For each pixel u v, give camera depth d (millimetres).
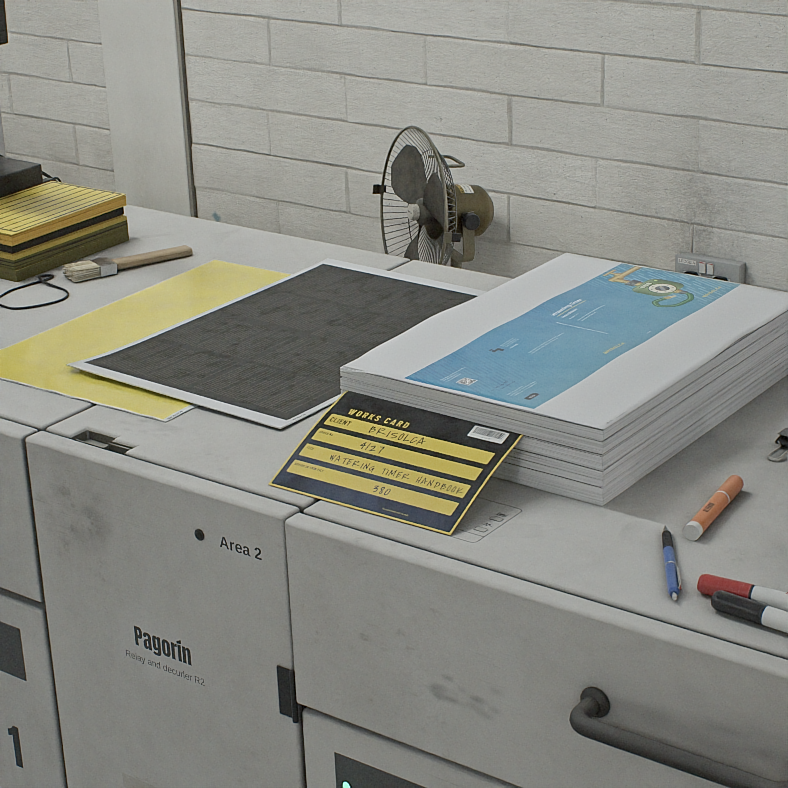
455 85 3998
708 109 3647
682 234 3776
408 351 1951
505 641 1645
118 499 1919
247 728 1914
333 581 1754
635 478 1815
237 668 1892
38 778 2179
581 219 3914
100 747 2083
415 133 4110
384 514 1766
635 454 1802
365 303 2338
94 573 1984
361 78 4150
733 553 1669
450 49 3975
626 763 1606
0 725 2191
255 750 1917
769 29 3513
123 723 2041
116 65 4588
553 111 3868
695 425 1903
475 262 4124
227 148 4471
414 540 1718
